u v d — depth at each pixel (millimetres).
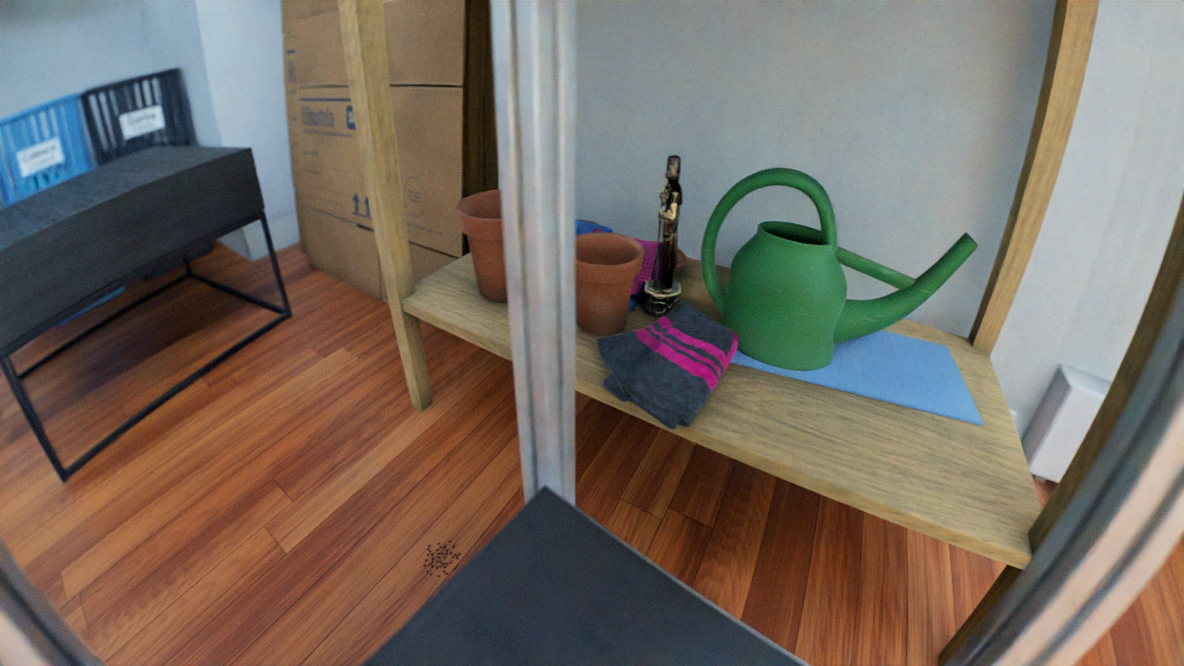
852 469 413
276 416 739
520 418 394
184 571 477
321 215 1160
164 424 692
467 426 748
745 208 786
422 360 744
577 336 602
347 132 1011
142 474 592
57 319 521
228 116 1119
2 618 85
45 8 917
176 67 1091
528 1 238
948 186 596
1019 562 317
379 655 227
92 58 1131
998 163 544
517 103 279
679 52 743
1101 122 438
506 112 279
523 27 247
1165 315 200
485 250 626
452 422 754
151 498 559
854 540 567
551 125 277
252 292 1120
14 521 448
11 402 662
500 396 814
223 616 443
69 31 1024
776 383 525
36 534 447
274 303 1073
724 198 544
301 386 811
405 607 490
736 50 693
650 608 259
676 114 788
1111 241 476
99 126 1222
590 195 949
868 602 492
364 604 487
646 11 743
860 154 652
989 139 541
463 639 240
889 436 448
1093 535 140
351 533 565
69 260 531
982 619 360
